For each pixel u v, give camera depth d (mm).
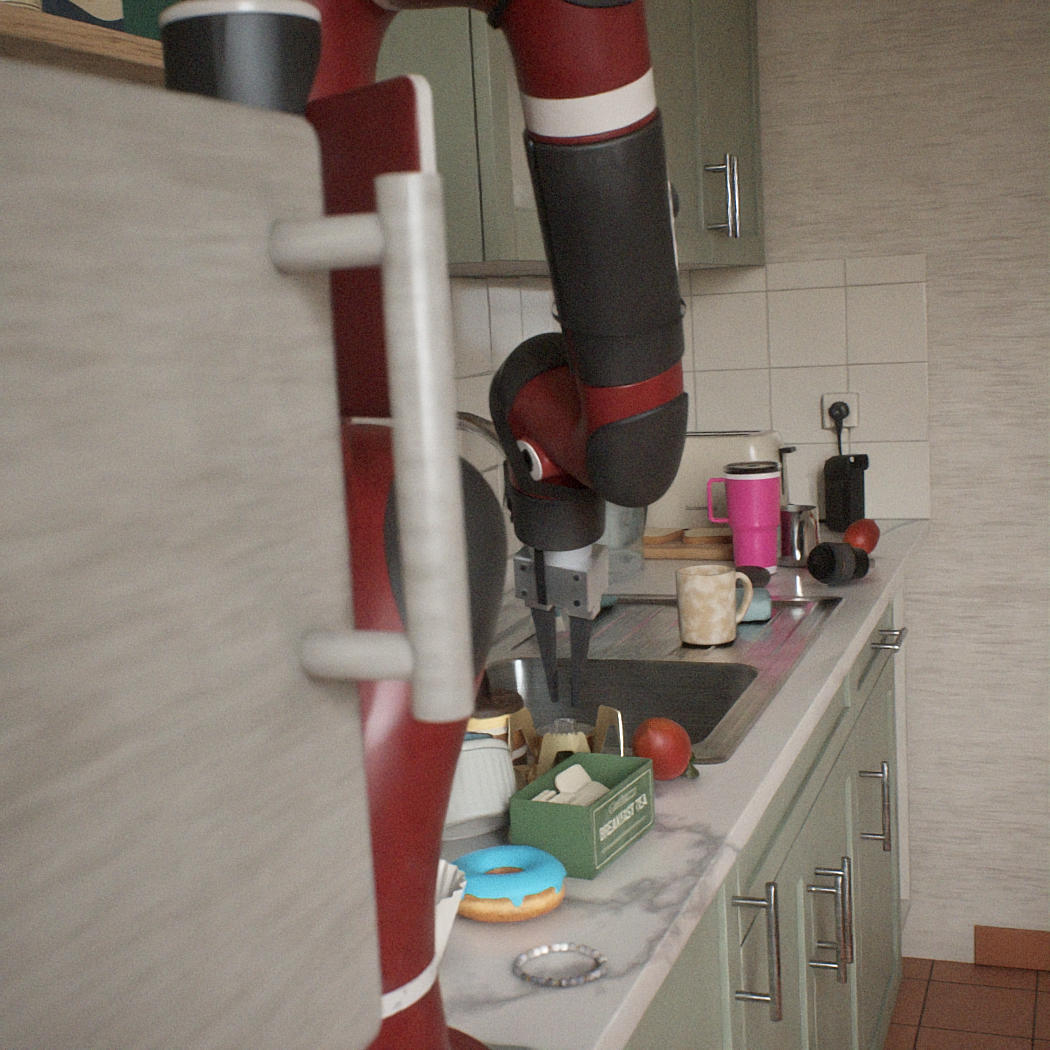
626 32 964
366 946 593
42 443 411
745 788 1440
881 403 3000
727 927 1453
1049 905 3034
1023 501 2939
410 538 521
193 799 479
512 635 2186
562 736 1407
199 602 483
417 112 710
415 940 822
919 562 3025
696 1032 1370
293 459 541
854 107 2942
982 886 3076
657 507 2970
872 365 2996
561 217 1027
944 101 2883
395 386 516
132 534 450
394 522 818
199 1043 482
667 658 1965
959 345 2938
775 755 1537
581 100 977
